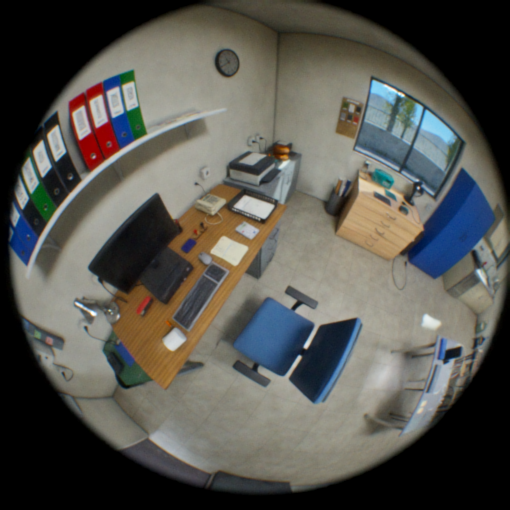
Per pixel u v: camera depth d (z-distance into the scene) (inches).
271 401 36.81
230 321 55.50
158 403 30.12
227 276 35.88
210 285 33.58
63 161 5.80
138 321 27.55
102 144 11.05
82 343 17.32
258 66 35.06
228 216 47.18
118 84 6.16
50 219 6.56
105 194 21.58
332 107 50.53
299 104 57.13
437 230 46.27
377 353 43.73
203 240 41.83
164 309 30.25
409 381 28.25
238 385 40.72
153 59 9.35
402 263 69.57
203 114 24.32
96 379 17.85
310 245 76.62
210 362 45.48
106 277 18.44
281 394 38.54
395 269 67.50
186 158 39.05
